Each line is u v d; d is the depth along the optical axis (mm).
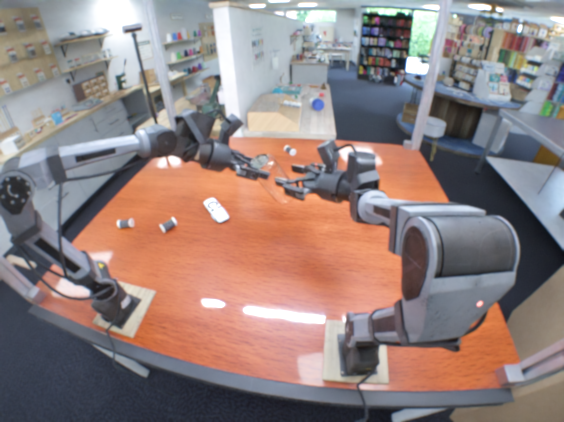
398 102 4761
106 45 2693
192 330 530
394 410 960
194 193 956
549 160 2451
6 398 903
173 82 3737
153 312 563
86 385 1039
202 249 729
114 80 2978
